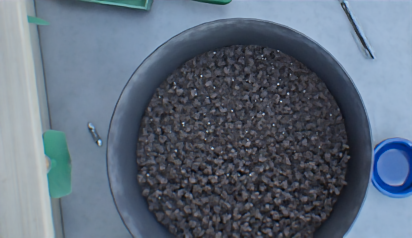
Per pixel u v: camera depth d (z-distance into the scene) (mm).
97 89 1264
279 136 1191
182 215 1188
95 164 1251
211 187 1184
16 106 744
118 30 1275
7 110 743
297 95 1208
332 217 1173
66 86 1265
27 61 750
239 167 1179
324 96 1200
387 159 1242
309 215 1181
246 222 1169
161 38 1274
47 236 731
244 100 1207
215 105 1199
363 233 1240
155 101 1200
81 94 1263
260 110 1206
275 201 1173
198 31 1153
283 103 1199
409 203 1245
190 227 1186
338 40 1274
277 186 1186
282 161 1197
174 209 1181
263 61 1214
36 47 1253
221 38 1191
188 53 1197
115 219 1242
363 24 1277
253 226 1186
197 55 1215
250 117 1195
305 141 1184
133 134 1187
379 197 1246
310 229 1178
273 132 1193
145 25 1276
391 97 1263
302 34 1143
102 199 1245
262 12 1279
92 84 1265
